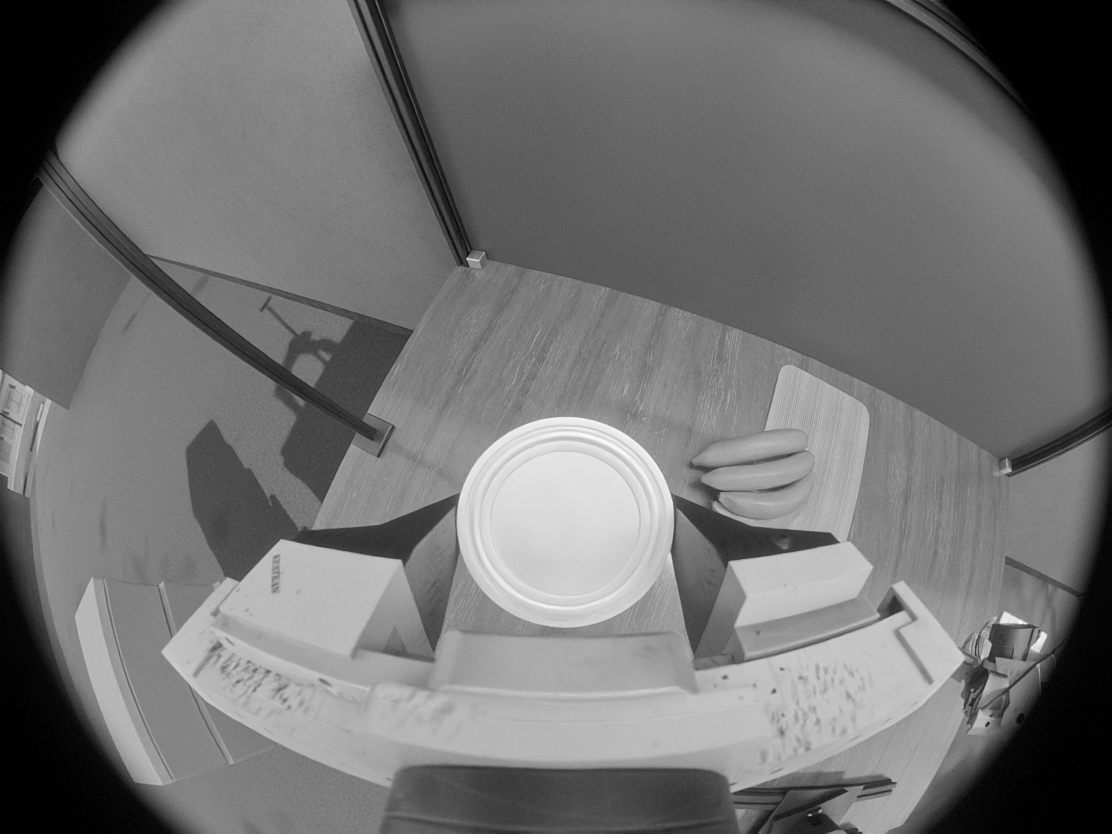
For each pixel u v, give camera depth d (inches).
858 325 16.37
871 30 3.76
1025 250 4.98
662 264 20.38
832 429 18.95
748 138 10.97
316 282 53.89
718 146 12.03
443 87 13.36
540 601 4.49
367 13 8.29
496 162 17.58
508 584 4.53
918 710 10.15
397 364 24.11
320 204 31.48
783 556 2.70
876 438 18.38
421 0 8.40
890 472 17.39
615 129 13.37
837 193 10.81
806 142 9.67
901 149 7.07
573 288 24.85
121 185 38.89
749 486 15.75
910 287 12.02
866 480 17.55
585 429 4.66
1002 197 4.58
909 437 17.93
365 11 8.16
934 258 9.76
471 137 16.27
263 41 11.31
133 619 13.36
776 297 18.28
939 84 3.50
